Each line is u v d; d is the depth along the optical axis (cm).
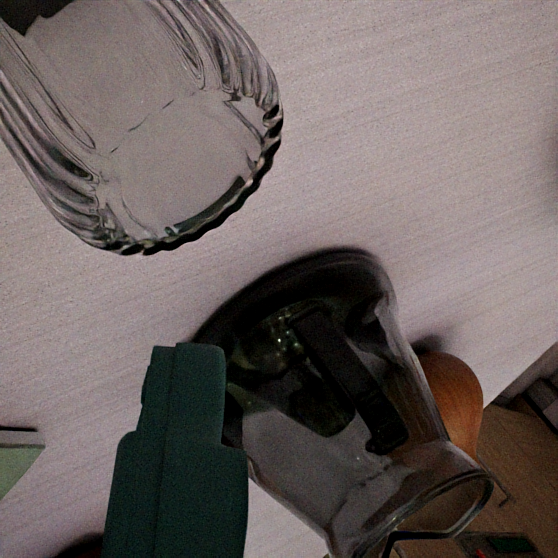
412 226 55.7
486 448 295.5
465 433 64.9
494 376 79.1
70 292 43.7
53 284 42.7
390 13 42.3
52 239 40.7
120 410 52.6
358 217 52.1
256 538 75.7
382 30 42.8
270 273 51.3
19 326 43.4
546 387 390.5
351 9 40.8
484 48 47.7
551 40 50.3
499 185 57.9
